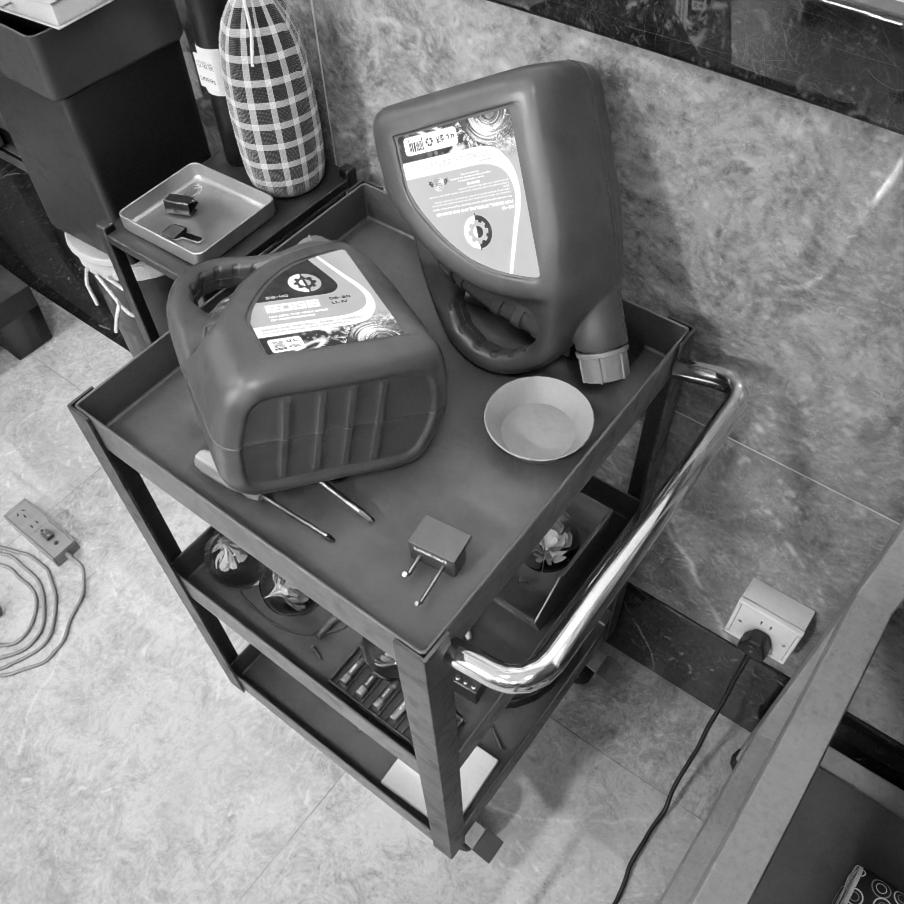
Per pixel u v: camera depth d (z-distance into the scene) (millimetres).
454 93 689
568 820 1276
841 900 1021
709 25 638
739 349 848
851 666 816
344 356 653
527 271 709
